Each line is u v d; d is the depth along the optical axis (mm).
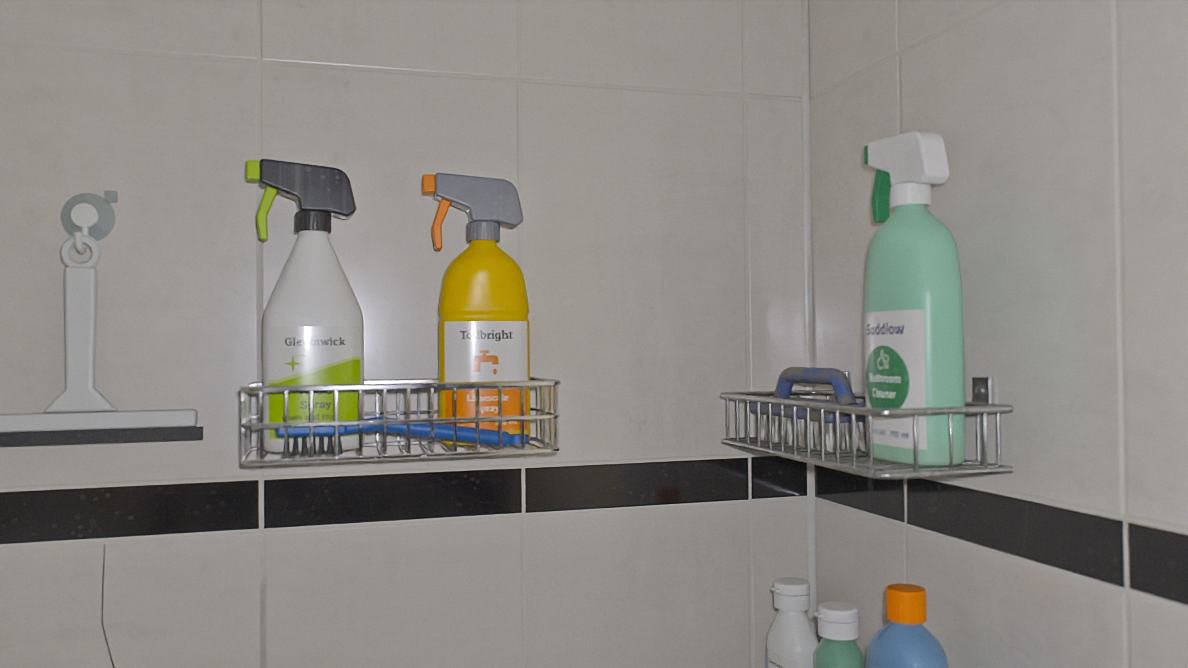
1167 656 619
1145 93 633
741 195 1045
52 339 852
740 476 1040
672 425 1018
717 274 1036
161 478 876
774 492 1051
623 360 1004
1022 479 745
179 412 846
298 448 801
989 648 784
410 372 941
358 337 853
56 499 851
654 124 1018
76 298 826
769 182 1055
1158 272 624
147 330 874
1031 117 733
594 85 1000
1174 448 613
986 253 784
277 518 903
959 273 755
